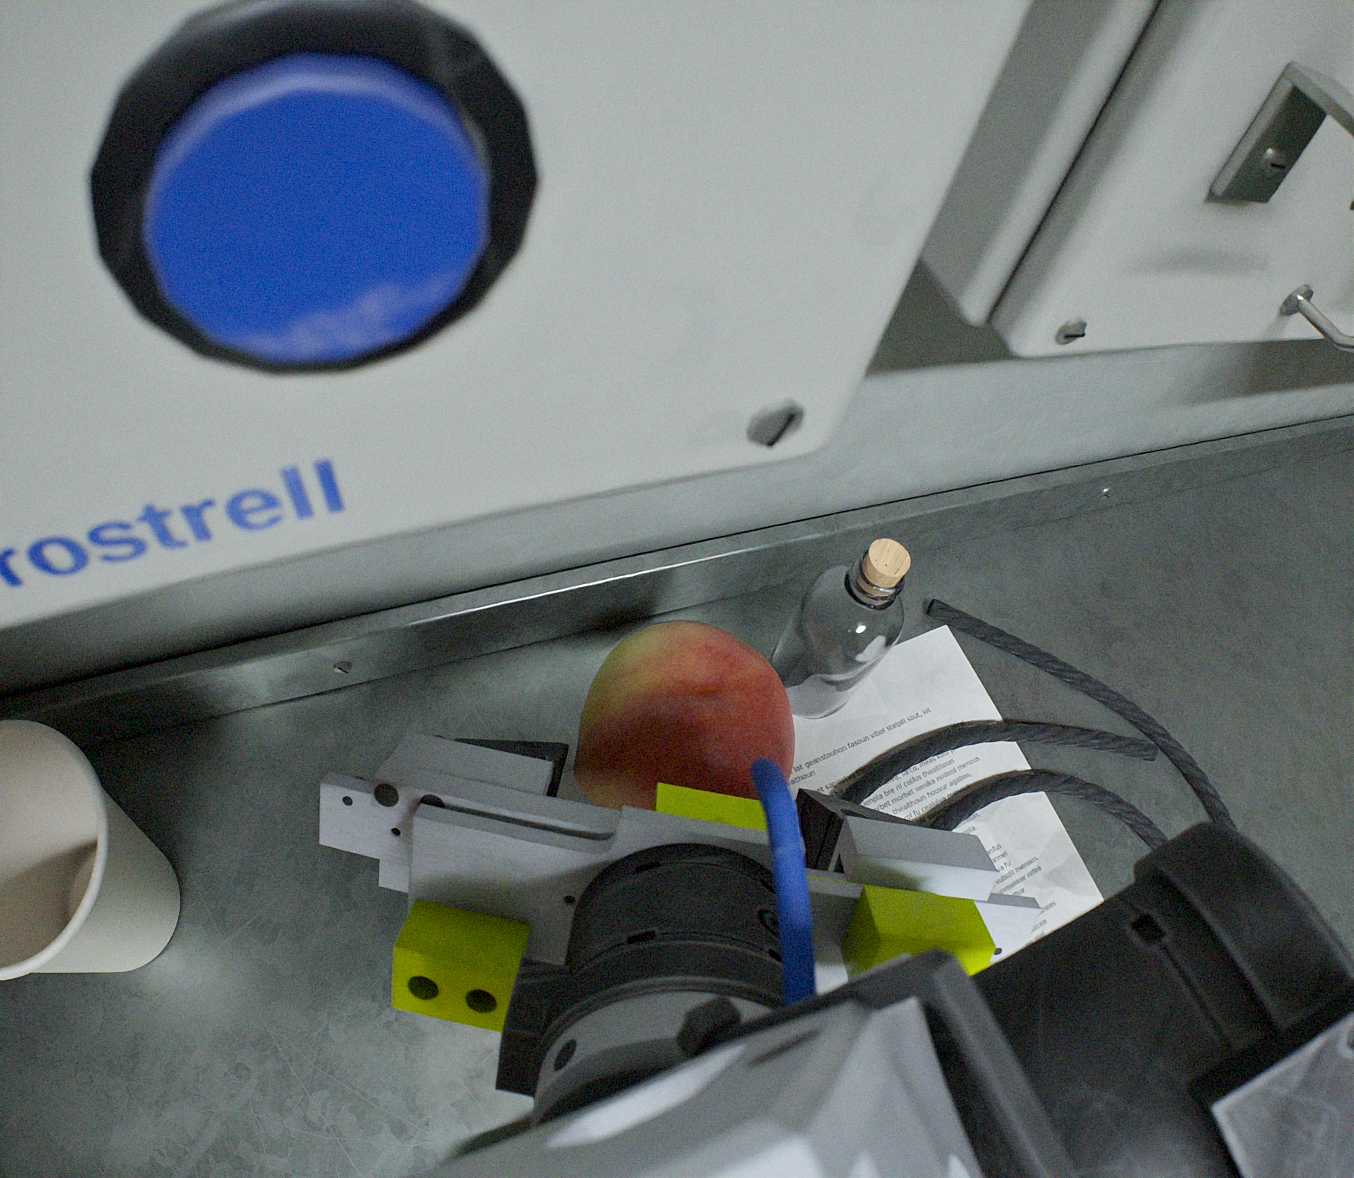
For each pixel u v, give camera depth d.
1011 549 0.428
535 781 0.216
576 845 0.192
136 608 0.253
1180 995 0.081
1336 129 0.117
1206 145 0.114
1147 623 0.421
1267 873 0.084
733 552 0.347
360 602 0.302
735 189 0.063
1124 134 0.114
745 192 0.063
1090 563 0.435
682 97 0.054
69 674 0.268
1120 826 0.357
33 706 0.259
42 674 0.261
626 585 0.338
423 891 0.193
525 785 0.213
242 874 0.284
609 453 0.088
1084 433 0.390
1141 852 0.352
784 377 0.087
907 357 0.288
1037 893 0.334
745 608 0.382
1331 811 0.381
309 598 0.287
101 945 0.210
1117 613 0.420
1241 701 0.407
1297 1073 0.063
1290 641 0.437
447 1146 0.251
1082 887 0.338
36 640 0.244
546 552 0.318
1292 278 0.159
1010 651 0.390
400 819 0.210
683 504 0.323
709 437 0.092
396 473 0.078
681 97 0.054
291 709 0.320
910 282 0.253
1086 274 0.136
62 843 0.258
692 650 0.285
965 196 0.149
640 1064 0.131
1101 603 0.422
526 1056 0.146
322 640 0.296
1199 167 0.119
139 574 0.075
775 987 0.144
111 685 0.270
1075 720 0.382
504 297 0.065
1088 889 0.338
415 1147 0.248
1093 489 0.425
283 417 0.066
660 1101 0.073
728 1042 0.084
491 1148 0.073
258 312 0.051
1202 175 0.121
